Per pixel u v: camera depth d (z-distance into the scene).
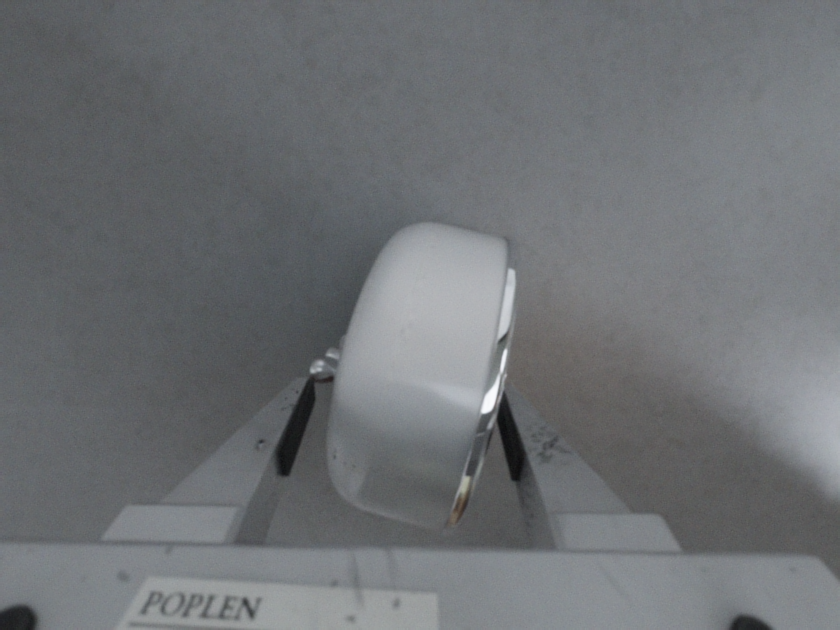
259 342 0.243
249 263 0.236
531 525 0.098
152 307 0.240
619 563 0.061
